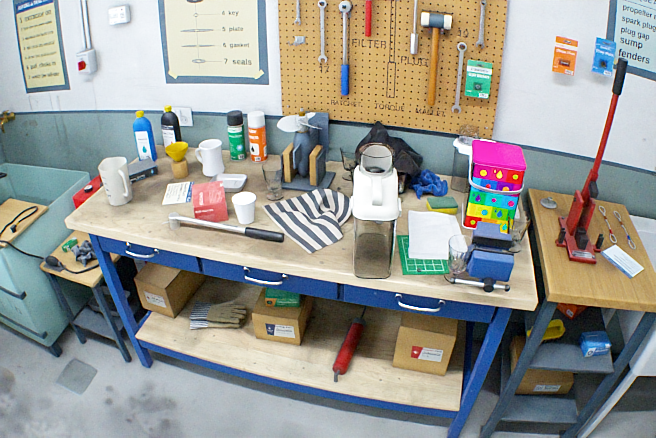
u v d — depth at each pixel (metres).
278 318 1.759
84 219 1.449
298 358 1.774
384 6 1.385
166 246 1.354
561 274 1.190
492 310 1.231
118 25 1.675
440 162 1.679
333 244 1.330
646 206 1.499
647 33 1.145
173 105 1.840
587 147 1.464
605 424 1.603
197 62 1.698
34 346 2.010
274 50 1.597
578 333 1.427
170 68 1.741
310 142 1.541
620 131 1.384
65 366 1.928
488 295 1.136
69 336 2.105
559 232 1.366
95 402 1.772
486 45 1.364
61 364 1.935
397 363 1.708
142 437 1.649
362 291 1.315
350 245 1.325
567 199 1.544
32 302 1.739
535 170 1.582
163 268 1.948
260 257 1.280
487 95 1.424
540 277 1.700
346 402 1.860
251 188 1.606
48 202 2.320
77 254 1.771
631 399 1.687
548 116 1.453
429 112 1.558
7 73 1.981
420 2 1.344
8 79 2.004
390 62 1.493
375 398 1.613
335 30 1.477
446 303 1.259
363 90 1.579
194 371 1.986
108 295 2.147
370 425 1.755
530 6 1.257
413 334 1.595
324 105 1.651
